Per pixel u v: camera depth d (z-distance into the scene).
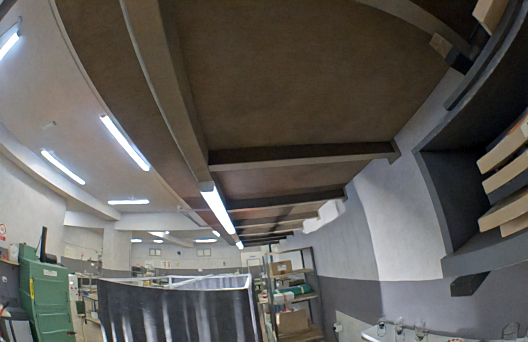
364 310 0.966
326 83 0.489
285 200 1.279
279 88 0.494
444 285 0.428
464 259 0.141
